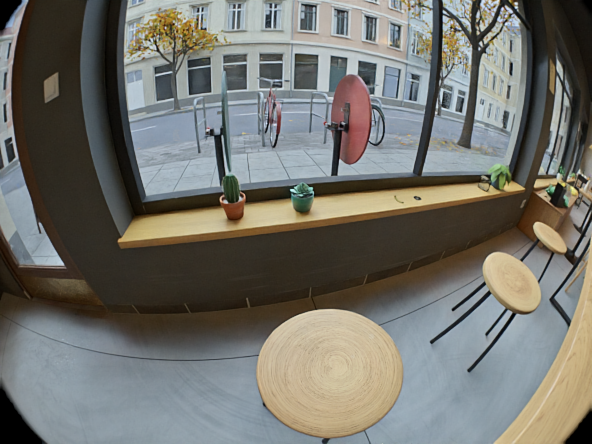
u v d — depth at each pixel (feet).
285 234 2.624
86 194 1.625
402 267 3.795
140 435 1.082
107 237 1.960
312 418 0.931
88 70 1.108
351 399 1.043
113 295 2.424
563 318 1.976
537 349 1.780
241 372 2.312
